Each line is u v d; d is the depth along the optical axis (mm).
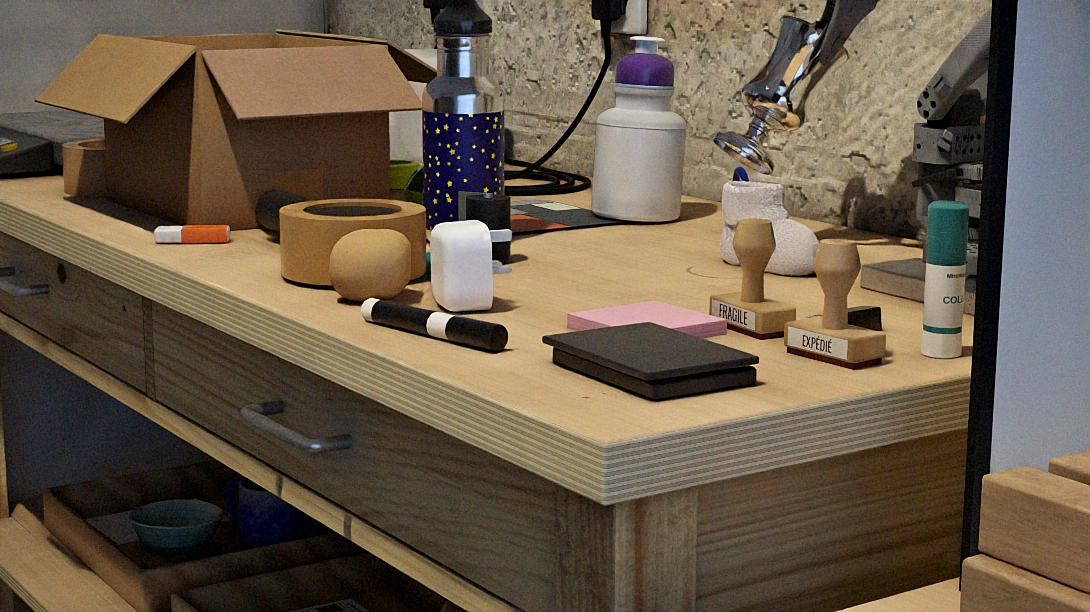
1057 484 720
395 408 1090
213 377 1419
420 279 1333
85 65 1651
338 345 1147
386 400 1099
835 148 1601
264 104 1480
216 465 2226
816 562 1077
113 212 1653
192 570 1866
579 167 1945
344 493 1241
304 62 1544
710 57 1734
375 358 1105
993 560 732
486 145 1459
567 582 1002
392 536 1192
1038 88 928
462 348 1108
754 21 1676
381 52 1595
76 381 2308
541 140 2005
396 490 1174
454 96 1445
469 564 1102
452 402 1029
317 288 1297
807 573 1074
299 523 1963
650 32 1812
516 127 2048
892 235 1554
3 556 2022
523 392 1001
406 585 1883
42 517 2159
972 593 732
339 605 1852
